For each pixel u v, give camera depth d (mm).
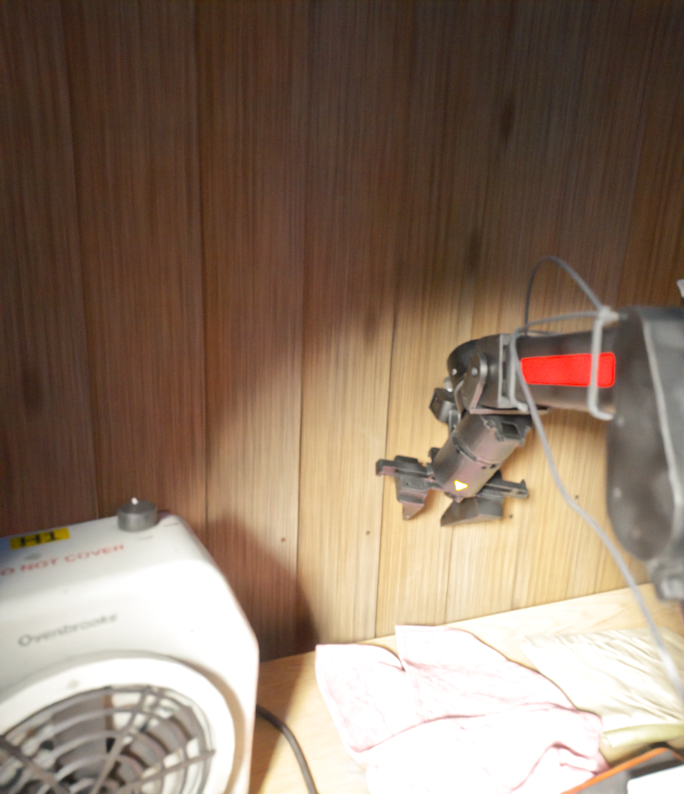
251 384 625
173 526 438
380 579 749
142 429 599
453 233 659
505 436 538
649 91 698
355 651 646
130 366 580
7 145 502
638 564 903
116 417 589
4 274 525
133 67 519
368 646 647
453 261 668
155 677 364
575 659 664
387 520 730
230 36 539
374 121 599
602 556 870
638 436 274
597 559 868
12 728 347
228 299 596
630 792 407
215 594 399
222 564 668
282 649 719
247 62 548
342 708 588
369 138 602
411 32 588
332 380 657
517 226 687
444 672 628
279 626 709
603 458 825
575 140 687
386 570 748
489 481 643
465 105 627
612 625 742
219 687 418
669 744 572
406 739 500
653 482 263
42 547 397
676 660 671
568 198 703
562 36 645
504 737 518
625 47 676
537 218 691
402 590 762
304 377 647
